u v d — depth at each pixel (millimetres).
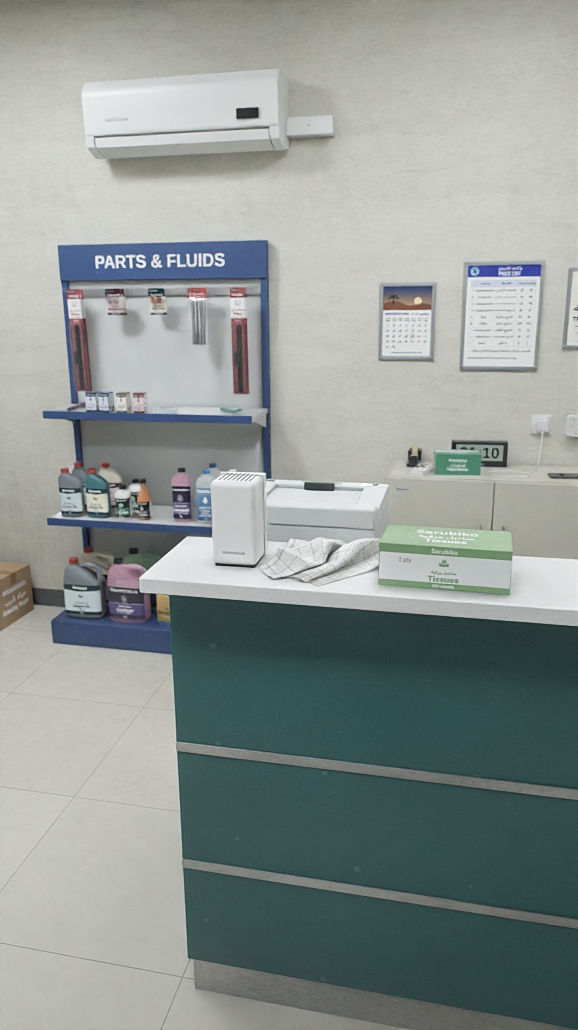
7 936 2019
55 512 4039
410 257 3327
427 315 3368
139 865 2268
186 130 3203
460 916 1629
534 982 1632
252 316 3508
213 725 1637
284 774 1630
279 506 1767
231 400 3635
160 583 1438
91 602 3693
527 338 3305
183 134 3207
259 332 3521
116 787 2632
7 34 3447
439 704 1510
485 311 3313
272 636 1550
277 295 3492
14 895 2158
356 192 3305
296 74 3233
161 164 3451
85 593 3685
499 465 3384
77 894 2159
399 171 3246
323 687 1556
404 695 1521
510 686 1468
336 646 1525
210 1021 1776
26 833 2408
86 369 3639
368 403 3532
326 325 3480
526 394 3372
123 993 1850
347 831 1634
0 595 3860
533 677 1454
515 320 3296
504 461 3376
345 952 1719
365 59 3162
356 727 1564
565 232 3171
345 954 1721
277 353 3562
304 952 1744
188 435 3728
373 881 1653
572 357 3291
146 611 3667
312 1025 1764
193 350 3610
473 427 3459
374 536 1736
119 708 3140
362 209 3317
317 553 1506
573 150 3087
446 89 3127
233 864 1722
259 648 1564
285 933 1742
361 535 1742
